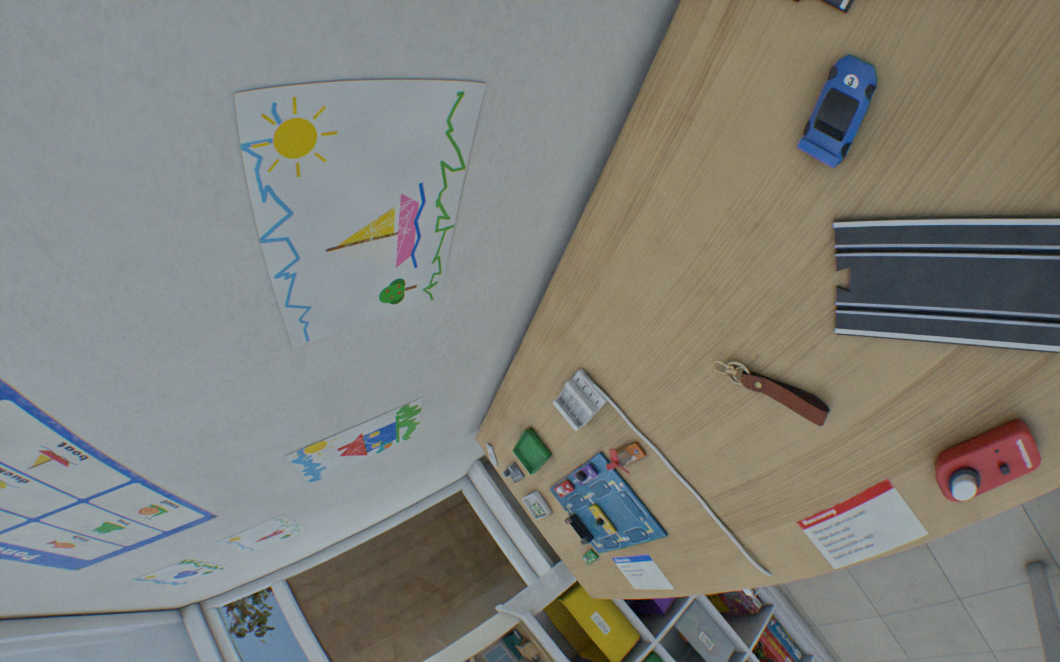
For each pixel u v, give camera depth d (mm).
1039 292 109
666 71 337
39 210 111
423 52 233
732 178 329
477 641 916
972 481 153
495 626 986
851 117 196
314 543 1149
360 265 365
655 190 409
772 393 352
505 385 865
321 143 242
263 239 267
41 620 287
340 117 235
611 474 634
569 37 290
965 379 178
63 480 227
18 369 141
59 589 306
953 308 178
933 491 207
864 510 278
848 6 164
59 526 248
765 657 958
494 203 423
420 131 289
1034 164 94
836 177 244
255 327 329
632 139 407
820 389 311
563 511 843
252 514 643
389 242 367
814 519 335
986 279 148
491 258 505
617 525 667
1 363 125
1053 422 104
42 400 172
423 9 205
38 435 179
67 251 143
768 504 391
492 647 1042
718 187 345
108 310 195
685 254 406
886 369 247
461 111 296
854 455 286
